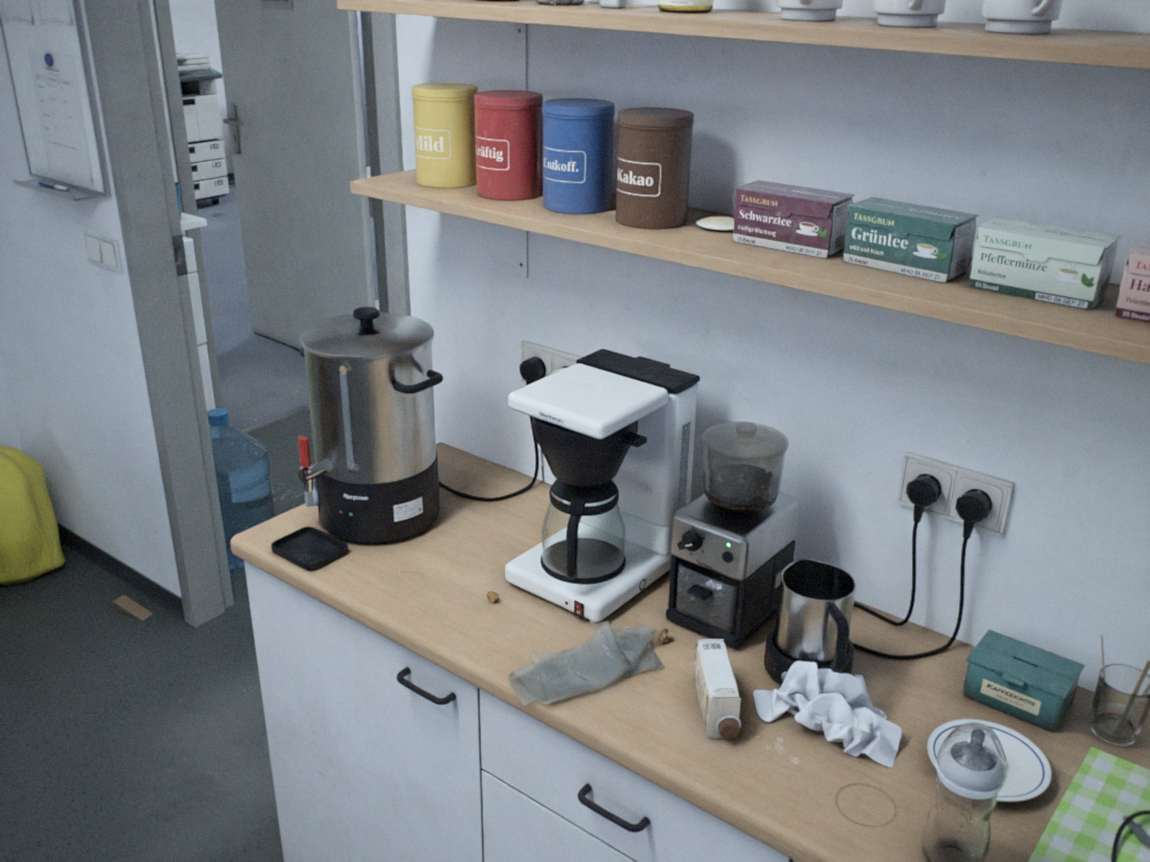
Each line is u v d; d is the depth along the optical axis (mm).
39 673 2901
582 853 1507
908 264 1294
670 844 1384
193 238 3780
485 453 2092
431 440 1791
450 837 1712
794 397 1615
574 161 1531
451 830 1703
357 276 4716
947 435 1482
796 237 1377
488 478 2021
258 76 4730
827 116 1442
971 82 1314
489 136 1605
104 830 2397
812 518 1666
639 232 1472
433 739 1651
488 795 1607
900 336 1478
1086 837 1225
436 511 1850
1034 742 1372
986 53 1087
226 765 2591
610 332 1798
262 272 5191
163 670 2922
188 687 2857
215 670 2925
